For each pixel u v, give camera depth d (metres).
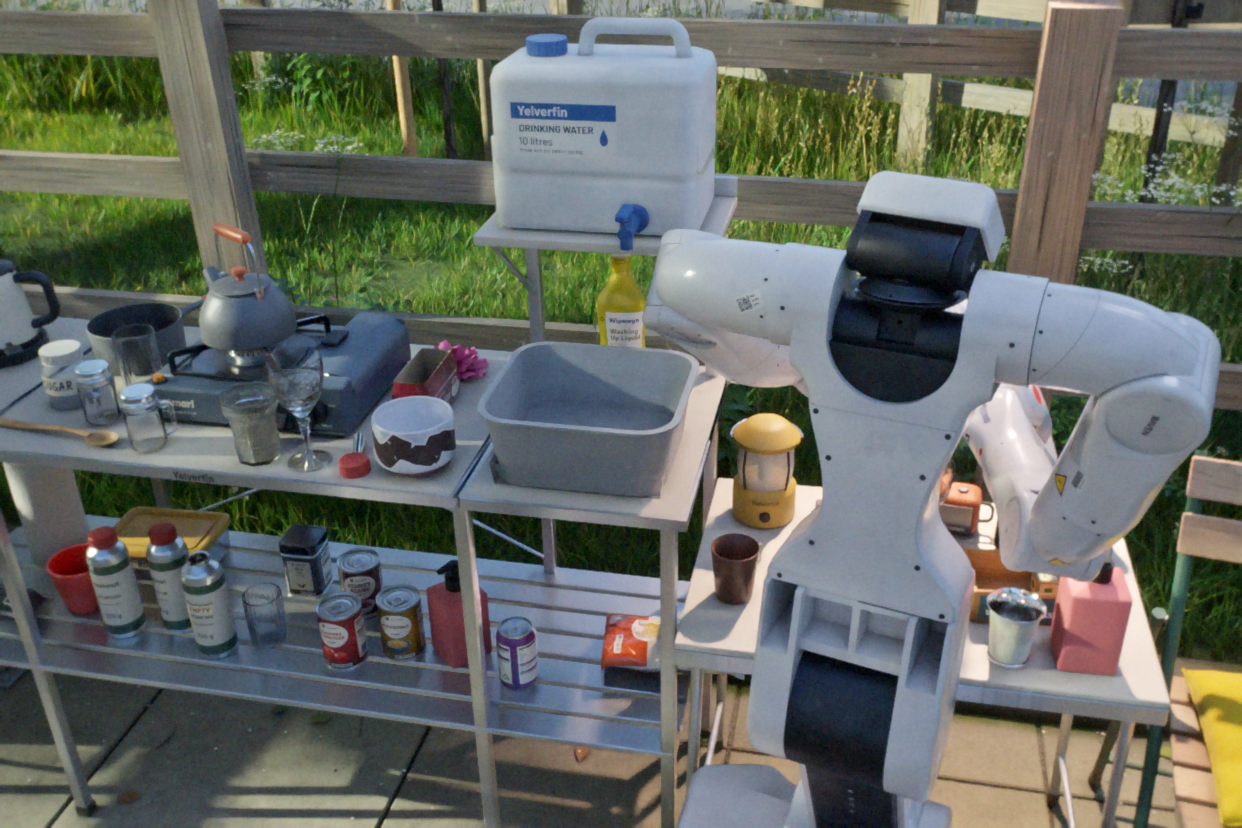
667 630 1.698
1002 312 1.053
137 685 2.511
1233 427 2.892
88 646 2.066
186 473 1.725
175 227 4.660
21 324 2.051
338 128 5.953
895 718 1.198
